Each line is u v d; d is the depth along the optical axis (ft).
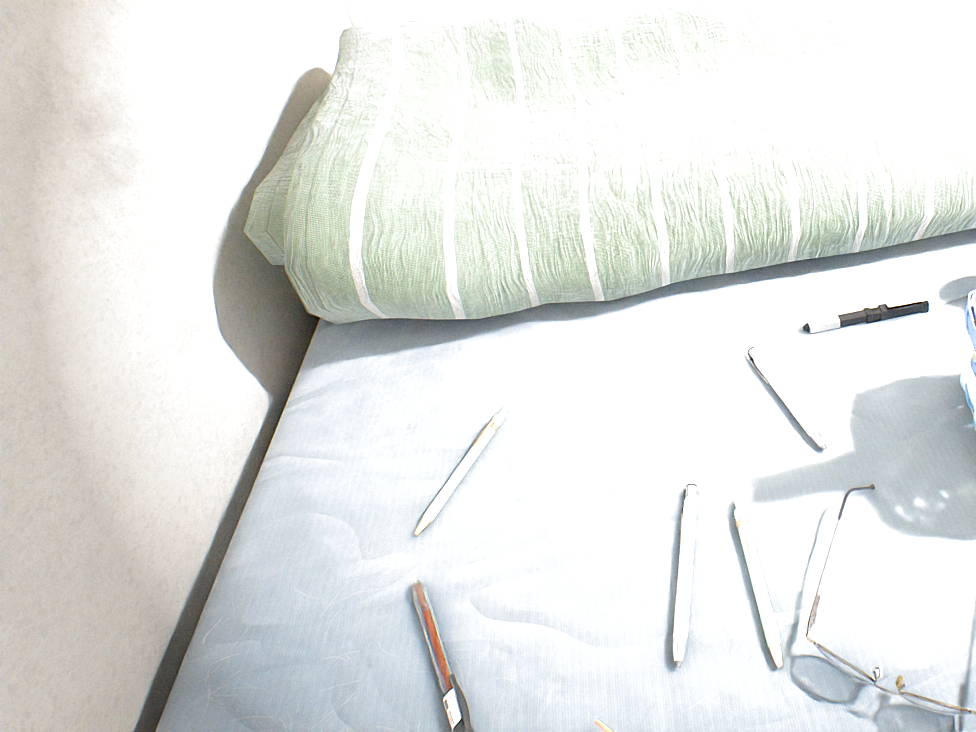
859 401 2.148
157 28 2.077
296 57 2.983
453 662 1.548
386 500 1.882
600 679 1.517
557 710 1.469
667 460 1.980
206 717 1.464
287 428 2.095
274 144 2.667
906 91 2.950
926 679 1.509
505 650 1.567
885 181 2.524
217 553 1.959
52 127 1.630
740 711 1.463
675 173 2.486
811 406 2.134
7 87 1.525
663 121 2.756
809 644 1.570
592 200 2.389
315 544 1.777
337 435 2.055
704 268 2.500
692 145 2.601
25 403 1.442
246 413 2.201
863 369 2.257
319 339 2.414
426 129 2.417
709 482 1.919
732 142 2.613
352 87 2.406
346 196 2.071
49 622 1.407
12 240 1.475
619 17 3.161
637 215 2.384
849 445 2.015
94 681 1.489
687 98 2.926
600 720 1.453
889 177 2.527
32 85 1.593
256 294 2.370
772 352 2.324
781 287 2.598
